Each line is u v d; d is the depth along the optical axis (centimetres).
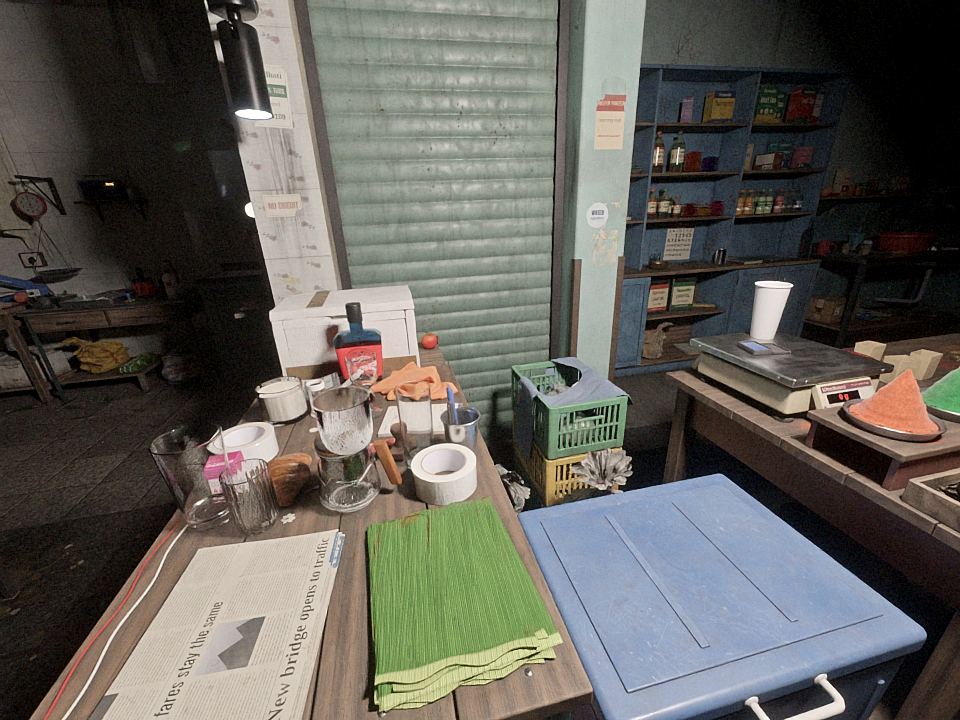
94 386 334.8
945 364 125.5
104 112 295.8
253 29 103.4
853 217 345.5
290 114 127.3
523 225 172.4
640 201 280.1
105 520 180.7
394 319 123.3
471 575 50.7
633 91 147.9
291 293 146.2
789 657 58.3
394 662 41.2
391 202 158.2
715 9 263.0
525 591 48.3
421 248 166.4
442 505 65.5
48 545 167.8
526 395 150.9
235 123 125.1
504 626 44.4
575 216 161.2
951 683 68.0
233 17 101.8
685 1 257.4
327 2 132.5
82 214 313.9
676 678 56.2
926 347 139.8
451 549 54.8
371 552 54.9
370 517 63.7
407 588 49.3
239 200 333.8
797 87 293.1
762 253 336.9
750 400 108.2
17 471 220.8
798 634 61.0
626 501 90.4
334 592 51.2
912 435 72.0
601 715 53.7
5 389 299.1
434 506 65.5
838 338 321.8
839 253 318.6
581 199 157.7
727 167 292.5
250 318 316.0
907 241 315.7
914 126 327.2
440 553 54.1
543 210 172.1
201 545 59.6
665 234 310.9
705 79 271.5
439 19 140.6
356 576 53.3
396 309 122.0
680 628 62.6
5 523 181.8
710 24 265.6
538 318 189.8
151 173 314.5
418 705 38.9
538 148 162.8
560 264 179.9
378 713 38.5
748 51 277.1
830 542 127.1
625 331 291.1
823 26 282.5
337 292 139.3
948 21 301.9
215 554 56.5
